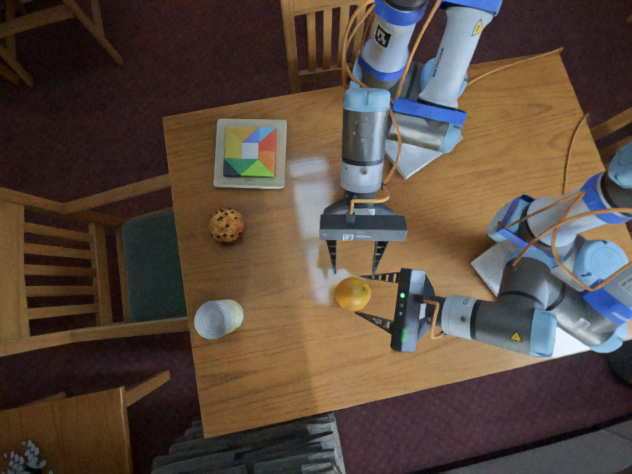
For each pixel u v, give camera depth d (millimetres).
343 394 701
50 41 1690
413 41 1718
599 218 431
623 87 1688
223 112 819
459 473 1231
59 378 1387
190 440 1027
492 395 1398
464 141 813
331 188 786
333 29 1725
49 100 1627
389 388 704
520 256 451
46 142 1585
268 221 769
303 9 857
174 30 1711
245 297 736
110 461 955
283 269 748
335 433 934
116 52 1633
